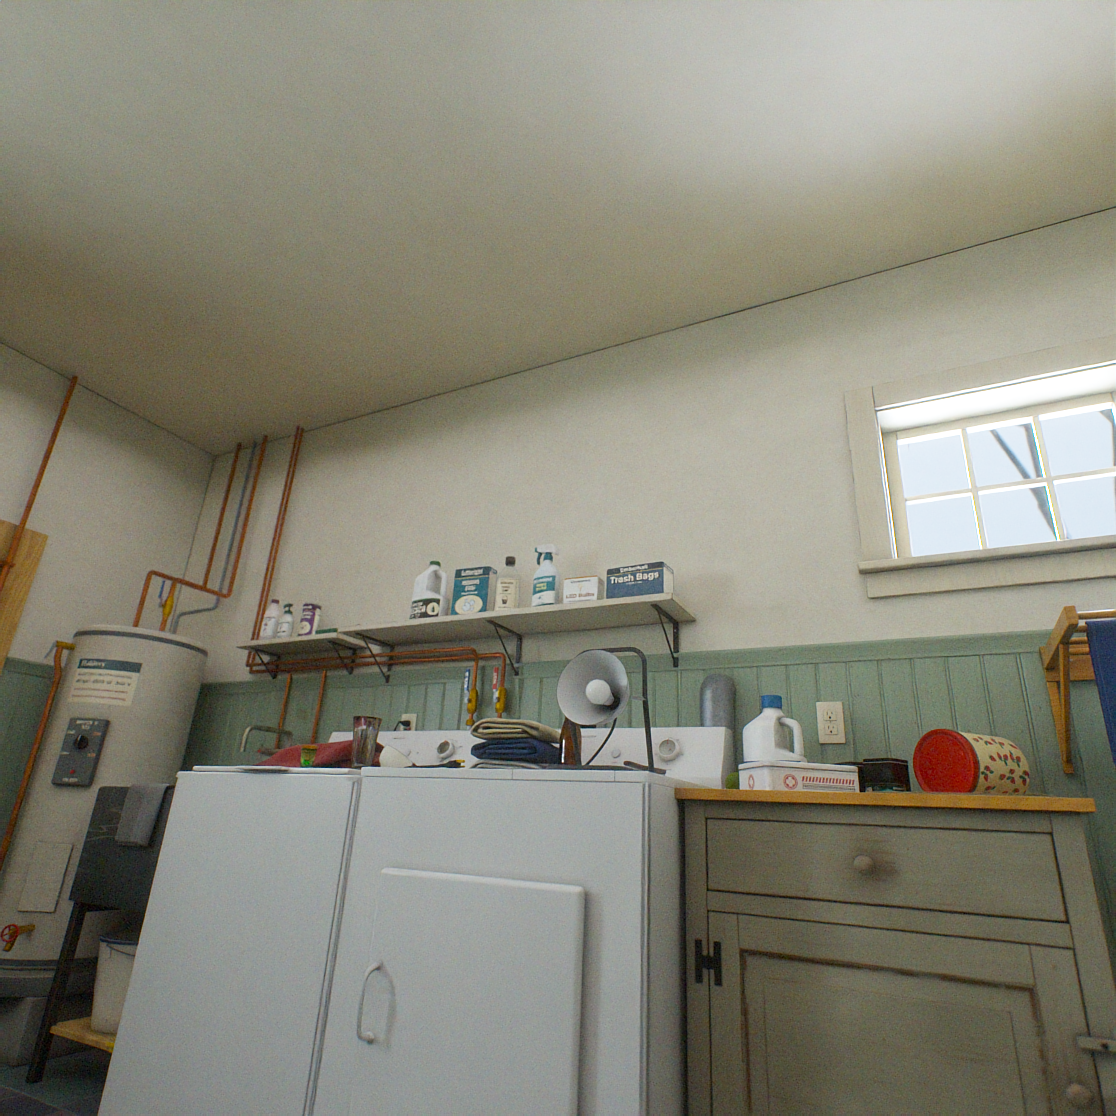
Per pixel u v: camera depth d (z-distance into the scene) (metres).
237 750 3.002
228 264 2.499
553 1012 1.272
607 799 1.391
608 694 1.587
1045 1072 1.110
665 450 2.528
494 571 2.581
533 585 2.432
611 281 2.482
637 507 2.499
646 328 2.703
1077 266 2.083
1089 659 1.722
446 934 1.419
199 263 2.502
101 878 2.262
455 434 3.057
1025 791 1.593
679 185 2.098
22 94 1.935
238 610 3.326
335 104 1.915
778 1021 1.289
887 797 1.313
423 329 2.778
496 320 2.704
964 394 2.104
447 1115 1.296
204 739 3.121
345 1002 1.502
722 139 1.953
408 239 2.349
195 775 1.986
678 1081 1.321
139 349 2.995
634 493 2.526
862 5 1.622
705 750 1.899
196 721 3.187
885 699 1.919
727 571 2.260
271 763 2.081
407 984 1.421
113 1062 1.765
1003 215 2.141
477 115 1.924
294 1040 1.550
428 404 3.208
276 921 1.683
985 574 1.896
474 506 2.860
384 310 2.685
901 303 2.301
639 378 2.696
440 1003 1.375
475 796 1.529
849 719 1.942
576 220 2.239
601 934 1.307
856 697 1.953
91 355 3.054
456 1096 1.300
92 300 2.717
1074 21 1.631
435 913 1.447
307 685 2.937
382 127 1.972
